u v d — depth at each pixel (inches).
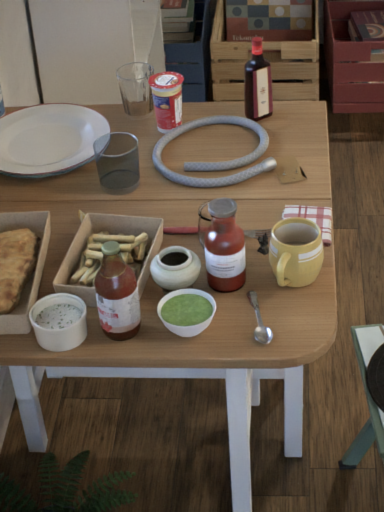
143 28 128.16
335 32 156.08
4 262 70.19
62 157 81.77
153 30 127.83
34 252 71.64
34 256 71.45
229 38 154.45
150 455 96.60
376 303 111.25
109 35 110.22
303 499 91.37
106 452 97.20
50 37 110.84
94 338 65.97
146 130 85.15
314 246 66.66
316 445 96.24
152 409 101.22
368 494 91.25
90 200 77.92
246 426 75.82
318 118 85.01
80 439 98.67
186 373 97.14
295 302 67.44
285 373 88.95
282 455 95.57
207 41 148.76
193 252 68.42
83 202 77.67
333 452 95.42
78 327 64.69
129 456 96.65
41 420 96.27
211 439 97.70
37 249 72.48
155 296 68.79
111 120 86.77
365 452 92.52
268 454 95.78
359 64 137.71
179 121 84.24
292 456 95.24
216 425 99.05
